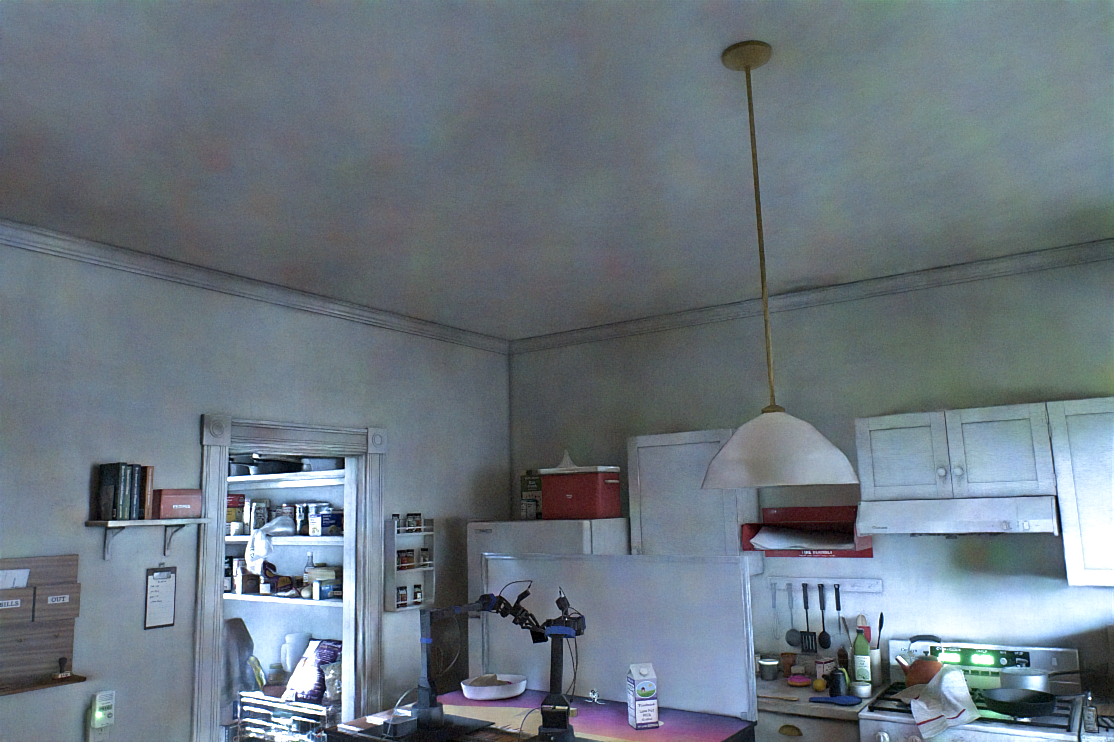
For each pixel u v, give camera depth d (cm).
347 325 418.7
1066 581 340.8
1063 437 320.9
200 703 326.9
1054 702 296.3
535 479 460.1
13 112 209.4
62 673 279.8
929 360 383.1
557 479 432.2
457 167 253.6
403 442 441.9
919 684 338.6
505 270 366.2
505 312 445.5
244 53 186.5
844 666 365.7
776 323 428.6
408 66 194.5
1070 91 214.3
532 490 460.8
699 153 248.3
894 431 358.7
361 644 401.3
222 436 349.0
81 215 283.3
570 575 384.0
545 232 316.7
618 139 237.3
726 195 283.3
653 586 357.3
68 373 301.7
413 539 438.8
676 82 205.6
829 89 211.0
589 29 181.4
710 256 353.8
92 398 308.0
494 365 516.1
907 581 376.6
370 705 399.0
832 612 394.1
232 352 361.0
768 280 395.2
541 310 443.3
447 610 325.0
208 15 171.6
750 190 279.2
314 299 397.7
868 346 400.1
